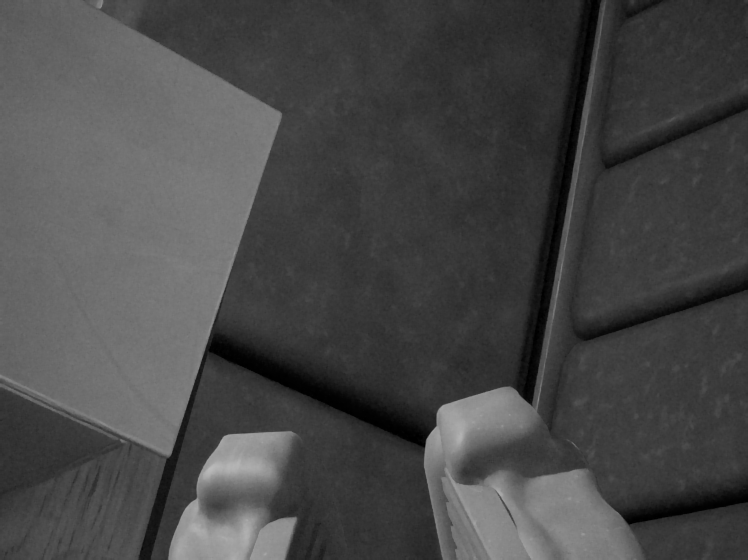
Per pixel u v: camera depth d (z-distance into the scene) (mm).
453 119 1161
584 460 220
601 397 1073
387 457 1038
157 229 459
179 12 1047
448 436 217
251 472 217
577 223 1208
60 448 458
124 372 439
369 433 1040
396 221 1102
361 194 1091
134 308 447
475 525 207
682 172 1110
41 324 428
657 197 1123
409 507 1037
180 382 448
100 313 440
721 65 1127
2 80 443
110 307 442
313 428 1012
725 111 1116
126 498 610
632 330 1084
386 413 1066
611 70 1255
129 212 455
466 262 1127
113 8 1031
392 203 1104
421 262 1104
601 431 1056
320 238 1059
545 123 1216
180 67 480
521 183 1182
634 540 201
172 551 219
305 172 1068
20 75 447
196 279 461
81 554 592
